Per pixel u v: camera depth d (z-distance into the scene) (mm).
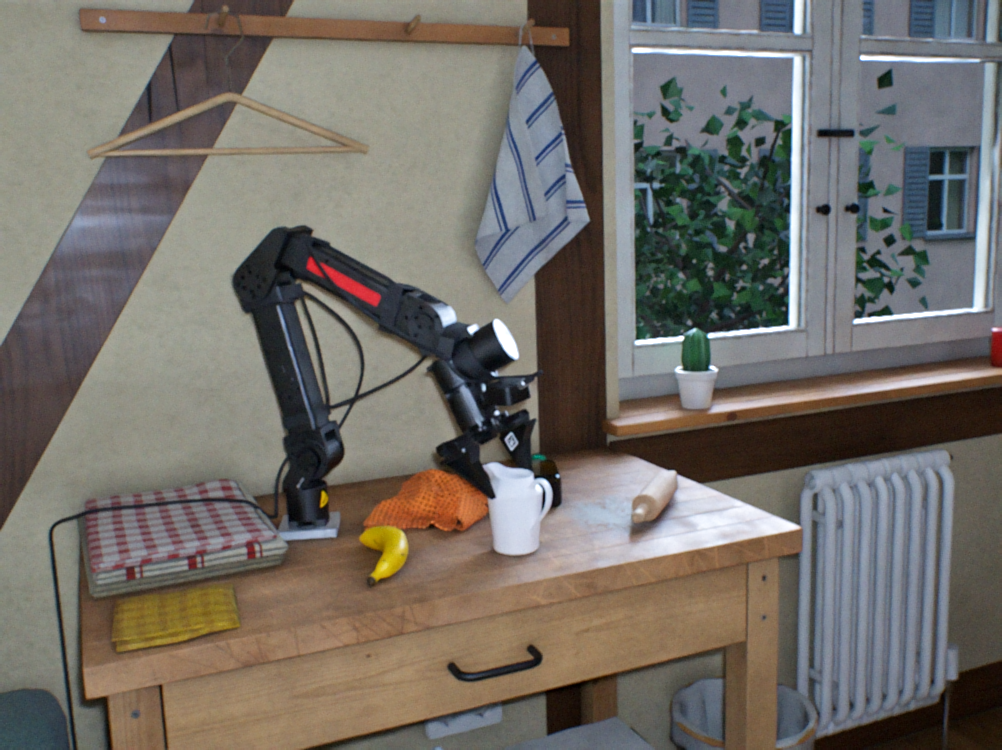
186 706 1110
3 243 1447
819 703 2149
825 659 2045
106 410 1537
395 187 1667
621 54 1902
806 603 2093
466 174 1714
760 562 1408
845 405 2128
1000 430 2325
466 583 1235
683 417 1895
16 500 1504
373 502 1589
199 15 1493
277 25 1539
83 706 1588
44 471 1514
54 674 1563
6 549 1509
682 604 1364
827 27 2082
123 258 1514
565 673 1304
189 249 1551
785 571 2129
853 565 2034
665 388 2100
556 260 1804
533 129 1723
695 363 1937
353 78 1613
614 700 1926
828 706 2060
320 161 1611
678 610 1363
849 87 2127
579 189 1726
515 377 1331
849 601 2040
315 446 1402
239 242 1579
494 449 1811
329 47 1591
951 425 2259
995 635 2424
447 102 1682
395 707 1213
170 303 1551
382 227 1668
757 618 1421
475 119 1706
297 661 1154
